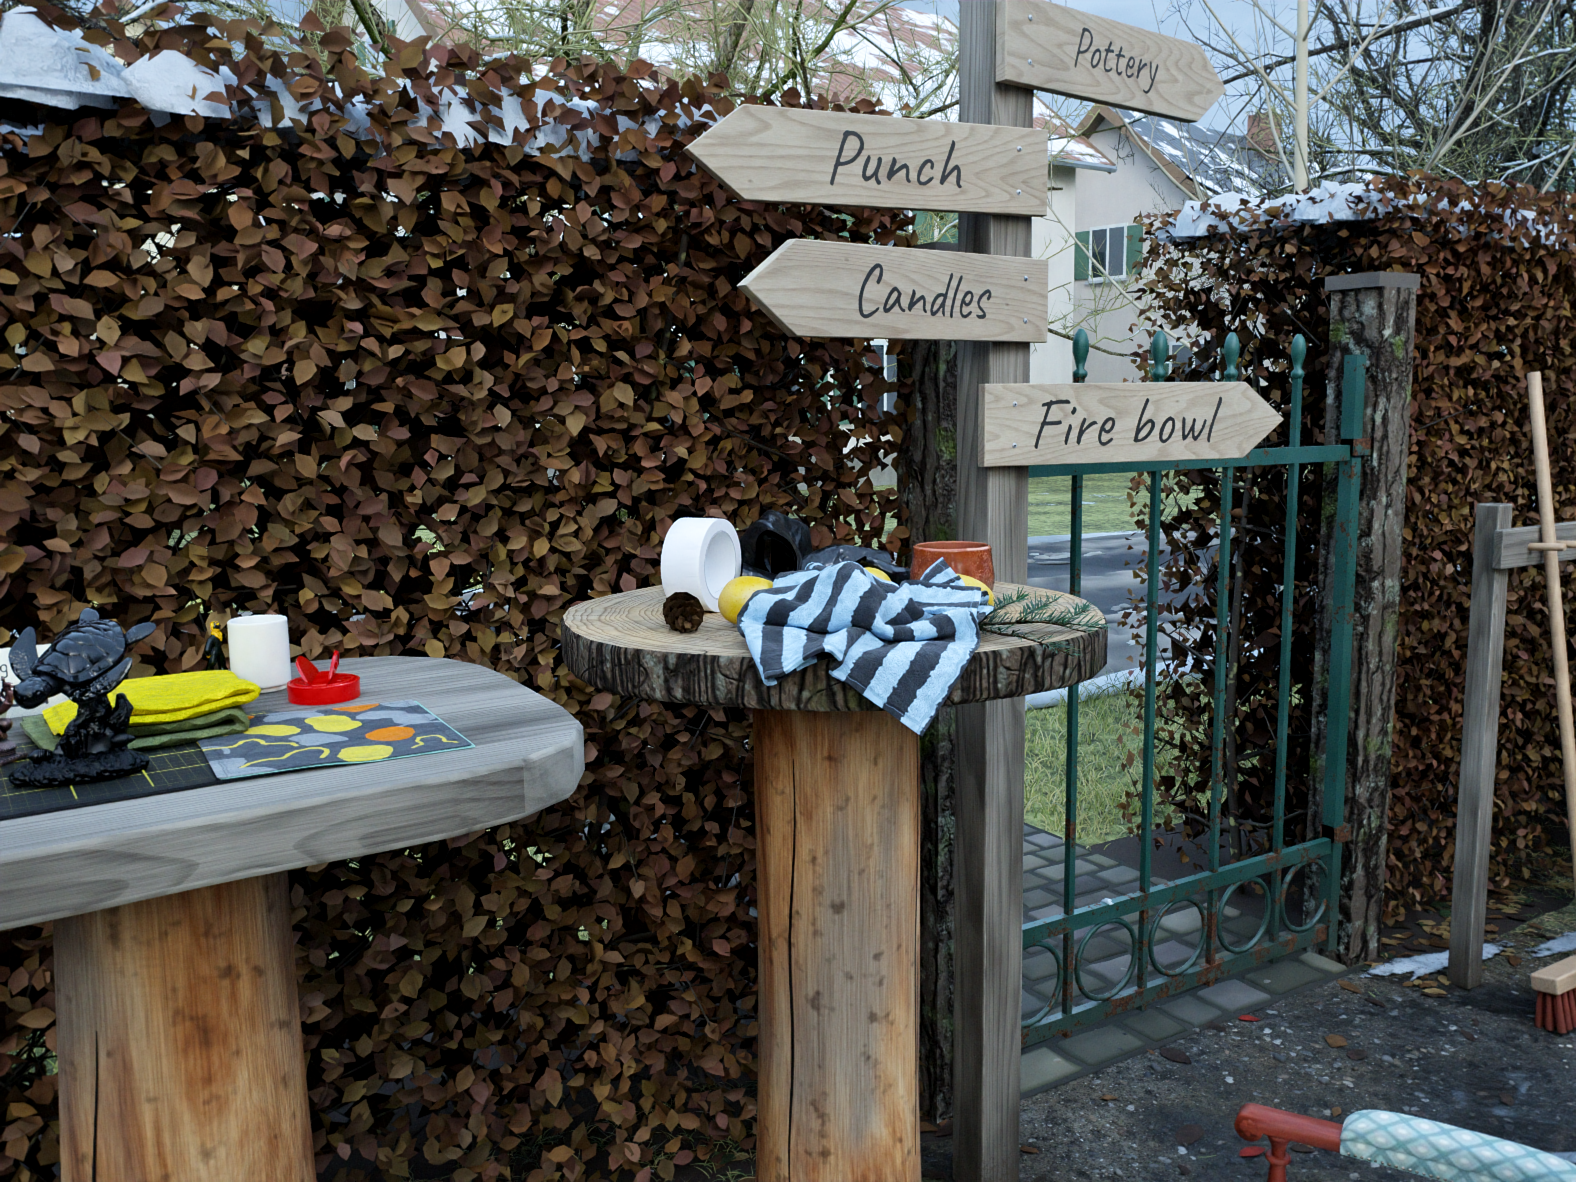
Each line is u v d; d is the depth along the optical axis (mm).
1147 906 2542
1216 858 2638
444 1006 2197
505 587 1823
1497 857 3334
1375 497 2742
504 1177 1979
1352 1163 2156
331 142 1717
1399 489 2783
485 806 1001
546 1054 1988
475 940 2071
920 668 1194
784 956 1491
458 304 1741
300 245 1607
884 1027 1489
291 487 1654
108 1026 1051
